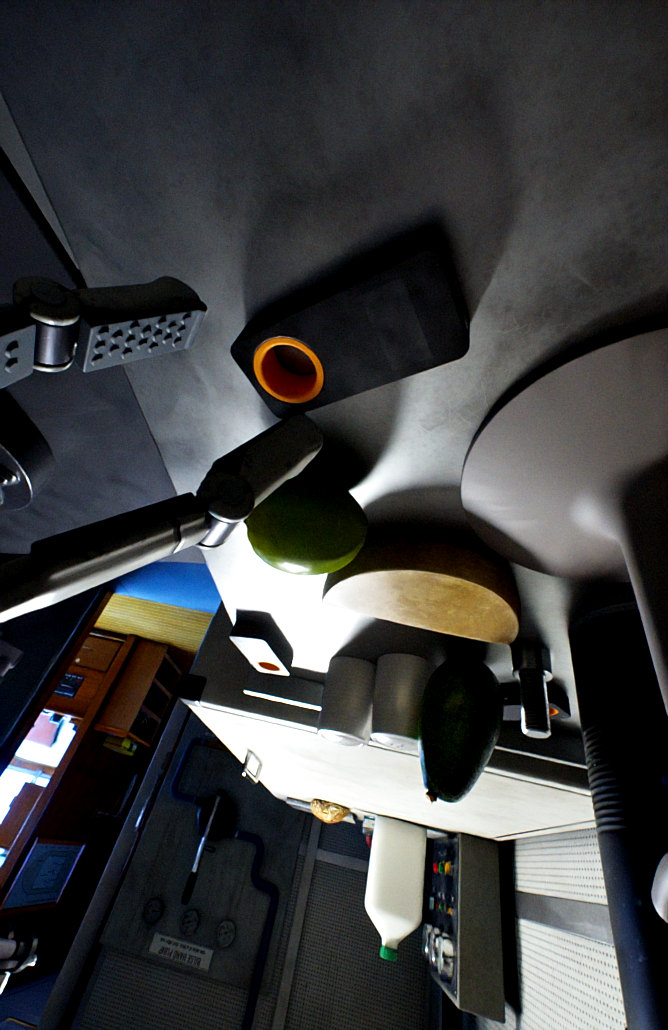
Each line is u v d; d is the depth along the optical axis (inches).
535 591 11.38
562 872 31.86
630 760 9.07
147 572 97.32
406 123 4.89
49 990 109.34
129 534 2.99
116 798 137.14
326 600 11.69
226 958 66.64
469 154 4.98
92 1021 63.41
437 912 46.29
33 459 18.70
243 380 8.12
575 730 18.69
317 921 69.79
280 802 79.33
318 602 14.43
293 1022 63.19
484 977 36.33
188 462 10.29
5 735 86.41
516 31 4.24
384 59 4.56
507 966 39.04
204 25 4.65
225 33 4.66
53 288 3.53
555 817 26.60
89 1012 63.96
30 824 103.21
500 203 5.27
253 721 23.51
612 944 25.00
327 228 5.87
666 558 6.41
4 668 21.23
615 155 4.75
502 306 6.17
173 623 118.89
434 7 4.23
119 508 22.31
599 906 26.68
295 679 20.83
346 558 8.81
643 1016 7.37
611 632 10.75
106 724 119.29
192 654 136.75
